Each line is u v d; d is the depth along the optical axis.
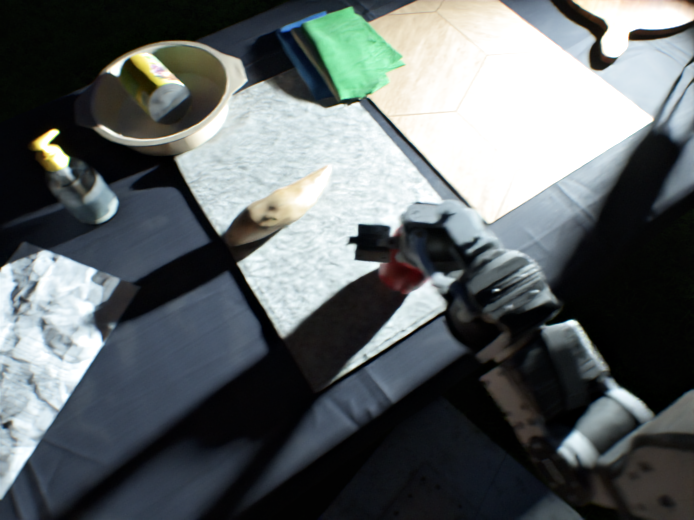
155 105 0.752
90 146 0.800
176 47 0.829
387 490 0.793
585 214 0.724
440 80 0.858
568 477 0.344
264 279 0.676
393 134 0.804
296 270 0.682
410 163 0.769
